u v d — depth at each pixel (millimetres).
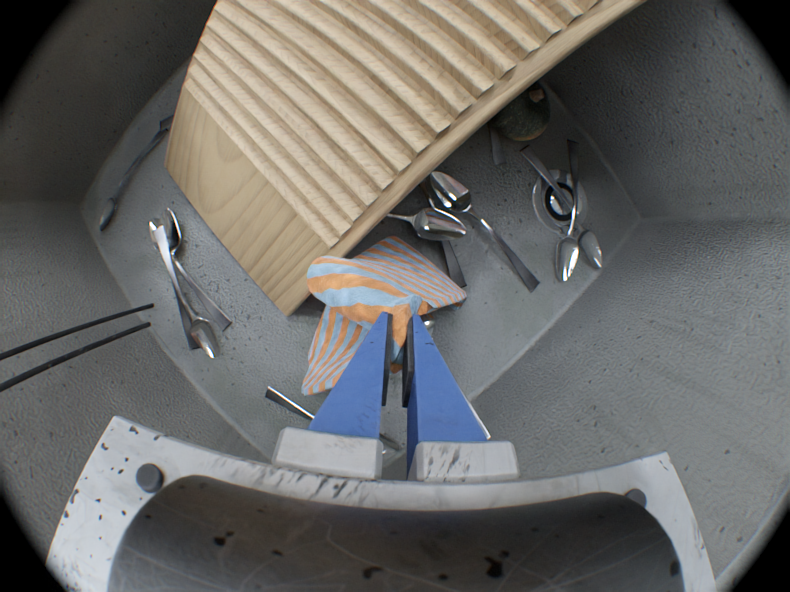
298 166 189
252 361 304
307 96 158
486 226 283
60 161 178
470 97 127
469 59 116
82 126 178
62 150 171
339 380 91
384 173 167
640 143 224
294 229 221
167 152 241
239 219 242
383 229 293
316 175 183
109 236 272
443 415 83
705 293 157
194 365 301
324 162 174
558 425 202
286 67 147
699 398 116
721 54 74
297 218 214
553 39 94
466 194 287
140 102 237
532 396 252
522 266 298
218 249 286
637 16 113
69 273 204
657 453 52
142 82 214
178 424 242
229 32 144
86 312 208
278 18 130
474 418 82
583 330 263
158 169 267
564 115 283
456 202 290
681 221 232
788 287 81
